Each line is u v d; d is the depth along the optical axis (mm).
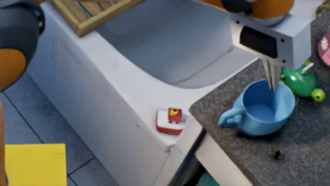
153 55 1976
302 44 860
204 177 1456
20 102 2028
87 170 1953
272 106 1171
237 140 1145
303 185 1121
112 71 1458
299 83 1168
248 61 1541
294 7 1613
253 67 1219
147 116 1418
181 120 1358
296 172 1131
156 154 1493
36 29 541
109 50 1482
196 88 1507
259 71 1216
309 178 1129
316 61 1246
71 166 1953
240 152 1135
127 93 1437
